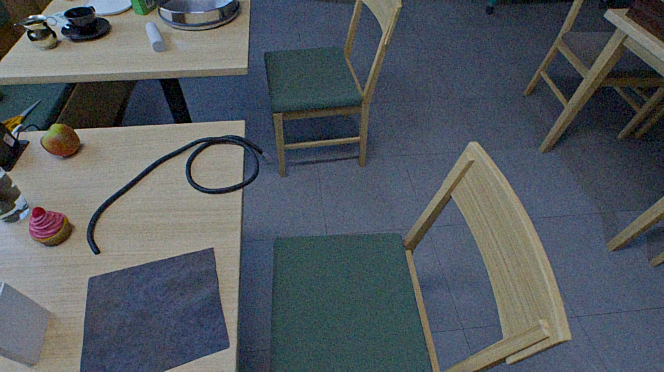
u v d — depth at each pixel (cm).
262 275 142.6
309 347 83.9
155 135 88.4
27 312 54.6
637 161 188.9
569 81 235.5
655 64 130.3
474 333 129.9
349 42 168.1
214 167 82.0
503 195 69.7
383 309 90.2
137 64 108.3
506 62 248.6
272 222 158.9
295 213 162.3
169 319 59.0
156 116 203.1
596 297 139.8
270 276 142.4
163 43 111.7
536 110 214.8
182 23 119.5
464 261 148.7
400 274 96.5
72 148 81.1
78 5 132.5
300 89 148.8
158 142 86.8
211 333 58.1
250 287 139.2
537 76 211.4
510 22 287.4
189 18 118.0
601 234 158.8
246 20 127.7
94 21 116.4
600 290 141.7
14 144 83.3
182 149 83.8
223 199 76.2
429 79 232.9
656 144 197.8
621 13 138.6
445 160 186.0
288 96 145.6
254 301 135.7
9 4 179.3
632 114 214.5
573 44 180.5
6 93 141.9
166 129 89.9
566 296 139.8
